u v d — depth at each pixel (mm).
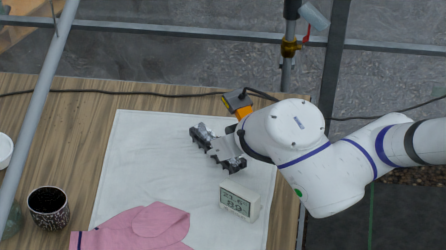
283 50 2356
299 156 1650
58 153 2032
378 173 1702
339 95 3112
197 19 3340
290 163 1658
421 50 2480
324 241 2744
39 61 3206
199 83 3143
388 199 2841
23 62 3203
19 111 2108
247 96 1818
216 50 3242
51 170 2002
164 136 2062
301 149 1644
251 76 3164
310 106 1655
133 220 1901
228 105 1809
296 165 1655
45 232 1901
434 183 2882
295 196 1962
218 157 1872
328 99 2685
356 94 3115
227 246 1881
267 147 1676
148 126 2079
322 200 1657
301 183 1663
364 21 3338
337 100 3098
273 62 3206
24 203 1946
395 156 1633
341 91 3123
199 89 2152
